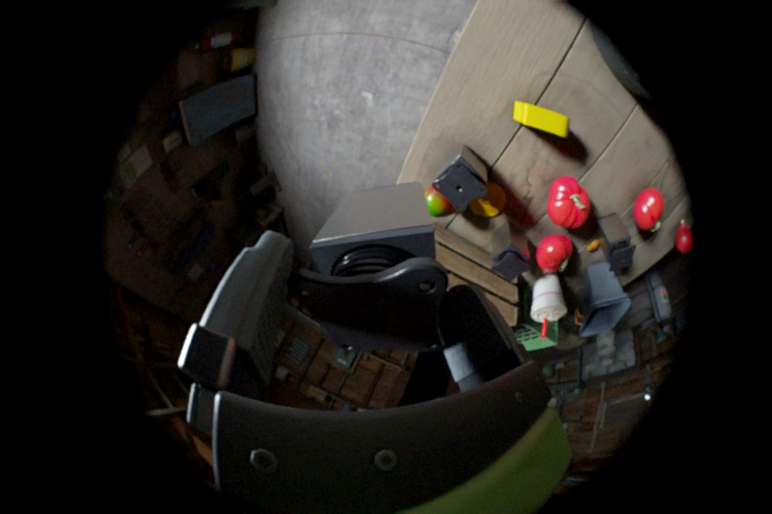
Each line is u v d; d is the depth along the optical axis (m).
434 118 0.261
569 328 1.309
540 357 2.784
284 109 1.040
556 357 2.548
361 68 0.704
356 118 0.994
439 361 6.055
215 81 0.530
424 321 0.070
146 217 0.474
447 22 0.364
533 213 0.307
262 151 1.501
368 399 2.524
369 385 2.683
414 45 0.528
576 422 0.994
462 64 0.167
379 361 2.991
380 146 1.111
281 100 0.971
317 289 0.061
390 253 0.080
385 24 0.441
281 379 2.227
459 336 0.088
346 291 0.061
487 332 0.074
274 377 2.141
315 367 2.578
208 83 0.476
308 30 0.471
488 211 0.349
